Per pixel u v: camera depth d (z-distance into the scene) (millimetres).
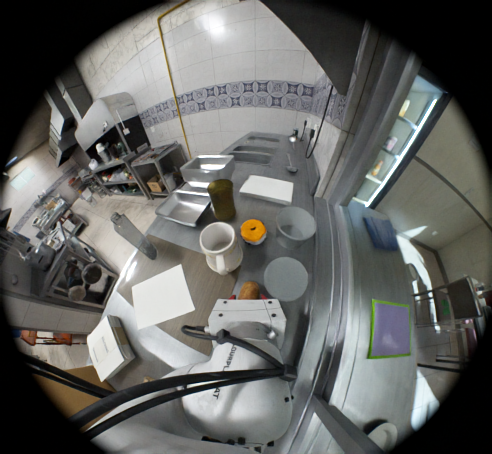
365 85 103
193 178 478
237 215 442
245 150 883
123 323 240
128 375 158
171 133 1344
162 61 454
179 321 263
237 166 643
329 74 128
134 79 560
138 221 1709
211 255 266
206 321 267
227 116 1072
